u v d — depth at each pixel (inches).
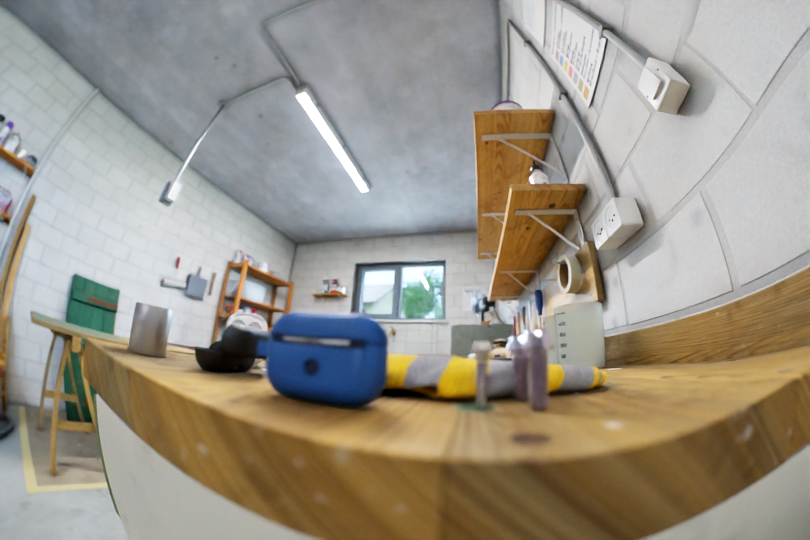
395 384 6.08
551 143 28.39
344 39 42.65
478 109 61.76
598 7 8.90
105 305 48.03
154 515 2.33
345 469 2.33
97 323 44.46
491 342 66.78
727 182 5.73
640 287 14.05
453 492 2.04
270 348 4.67
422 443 2.66
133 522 2.24
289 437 2.58
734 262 6.02
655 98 7.65
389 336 115.60
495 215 49.20
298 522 2.15
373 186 99.32
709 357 6.72
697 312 8.56
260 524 2.18
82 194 39.17
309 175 92.22
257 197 105.43
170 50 33.07
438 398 5.99
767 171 3.20
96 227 46.16
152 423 3.08
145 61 32.30
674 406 2.63
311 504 2.23
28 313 21.03
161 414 3.09
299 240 150.45
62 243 34.11
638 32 7.05
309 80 53.13
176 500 2.45
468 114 63.83
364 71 51.64
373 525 2.03
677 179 9.27
